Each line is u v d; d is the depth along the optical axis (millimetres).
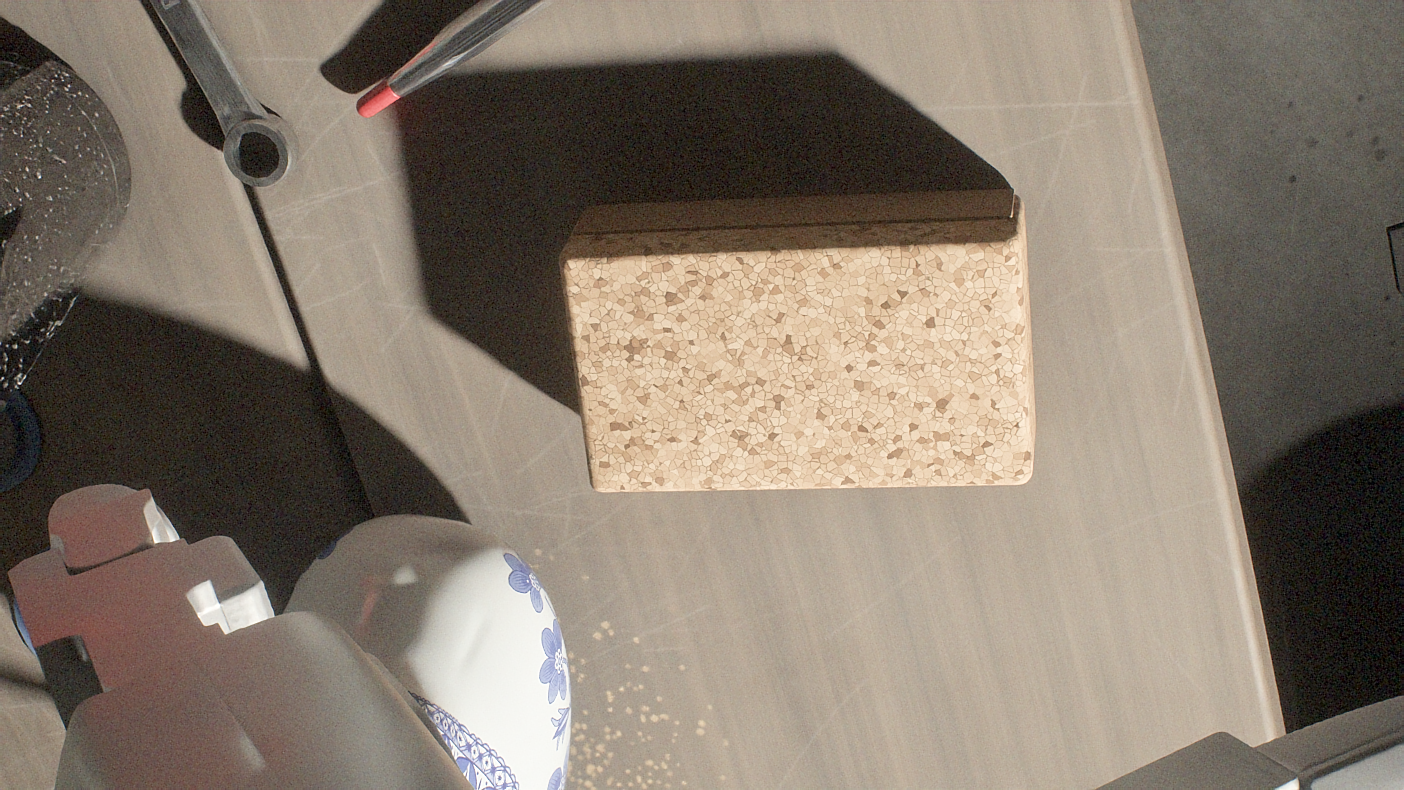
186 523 610
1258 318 1438
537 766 562
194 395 593
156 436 600
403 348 576
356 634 544
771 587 587
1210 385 561
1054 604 575
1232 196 1407
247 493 603
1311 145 1383
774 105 532
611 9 529
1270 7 1352
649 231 530
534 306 565
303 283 573
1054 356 546
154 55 553
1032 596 575
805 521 577
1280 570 1491
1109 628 575
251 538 608
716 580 589
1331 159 1385
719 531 583
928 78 522
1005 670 586
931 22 517
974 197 525
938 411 525
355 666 236
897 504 571
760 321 524
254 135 558
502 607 554
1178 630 572
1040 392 551
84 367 595
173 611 266
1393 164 1379
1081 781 596
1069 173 526
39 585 289
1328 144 1381
